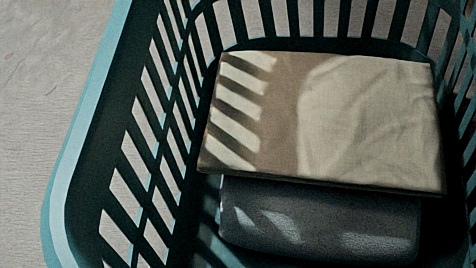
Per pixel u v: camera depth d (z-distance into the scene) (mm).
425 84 556
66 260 367
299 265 562
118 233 669
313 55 636
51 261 374
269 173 553
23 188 763
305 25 805
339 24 696
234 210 578
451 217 522
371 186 510
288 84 618
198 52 721
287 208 556
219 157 585
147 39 556
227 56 685
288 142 567
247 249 595
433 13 603
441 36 704
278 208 560
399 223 505
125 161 491
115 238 665
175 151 725
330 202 539
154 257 545
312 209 545
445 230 521
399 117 539
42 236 392
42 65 929
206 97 747
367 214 520
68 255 369
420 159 501
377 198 520
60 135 809
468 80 524
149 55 558
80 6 1011
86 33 952
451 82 578
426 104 540
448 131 574
